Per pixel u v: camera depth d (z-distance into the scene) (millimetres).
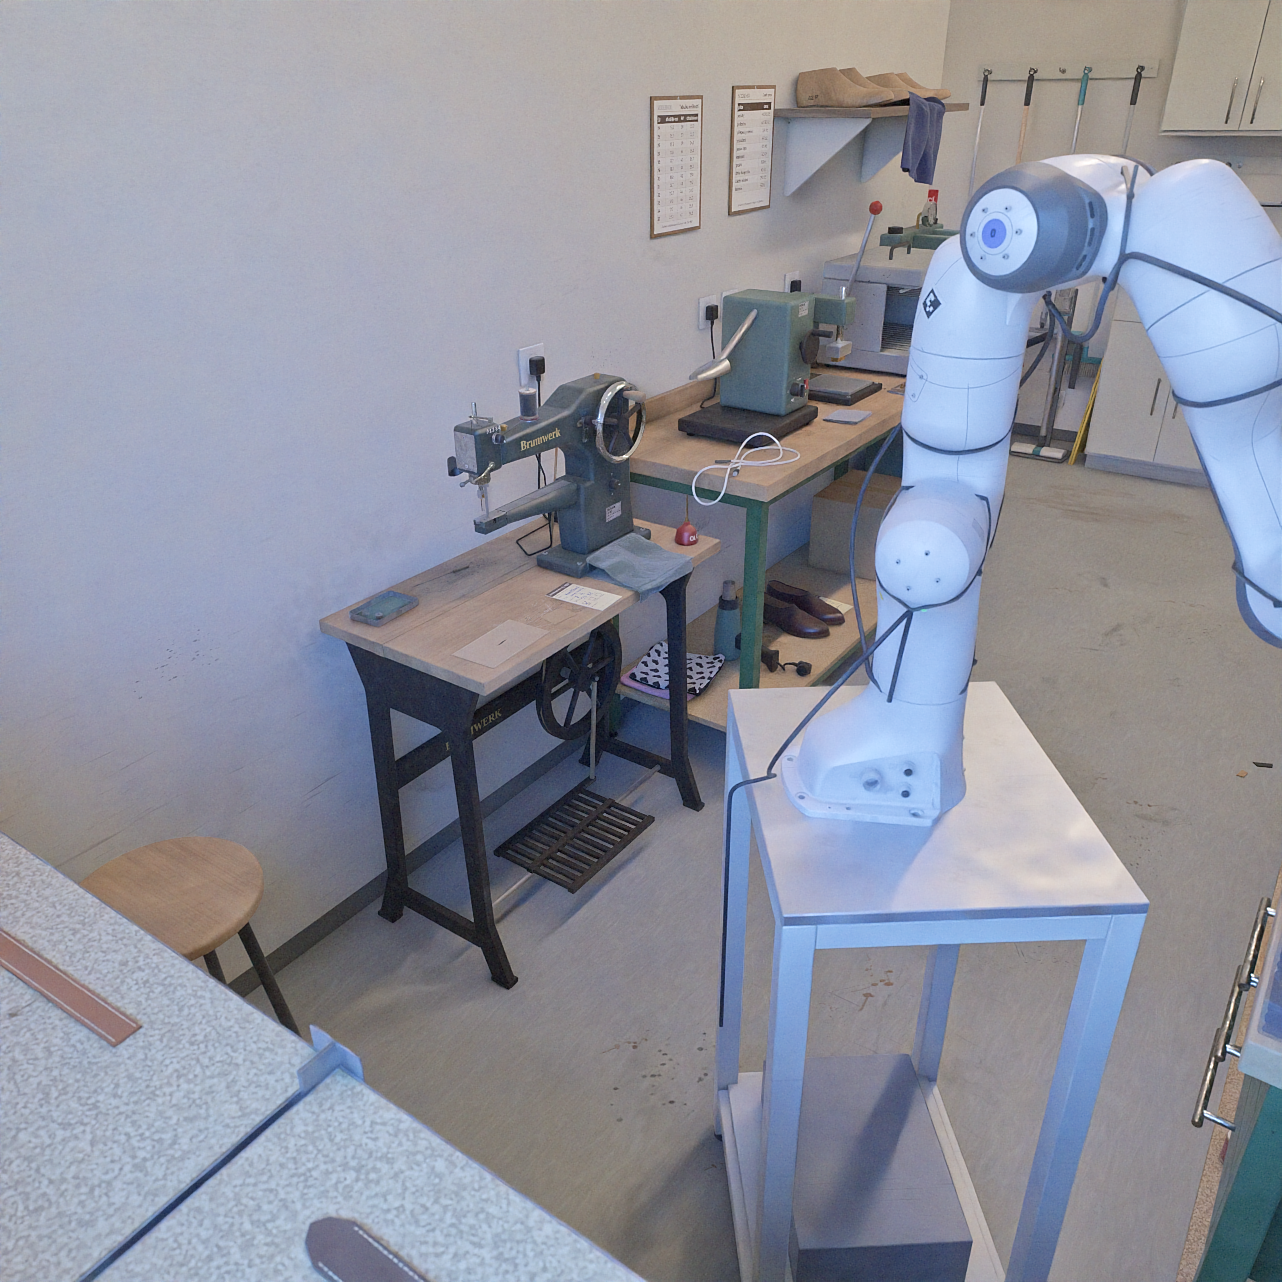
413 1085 2010
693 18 2581
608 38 2352
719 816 2738
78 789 1775
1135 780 2868
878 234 3762
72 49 1477
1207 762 2942
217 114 1667
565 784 2869
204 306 1732
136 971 816
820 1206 1523
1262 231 818
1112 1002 1170
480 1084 2011
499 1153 1882
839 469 3934
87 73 1500
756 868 2556
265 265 1803
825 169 3320
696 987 2221
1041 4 4898
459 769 2021
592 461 2198
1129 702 3228
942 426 1046
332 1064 731
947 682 1177
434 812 2565
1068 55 4912
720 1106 1804
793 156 3084
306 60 1768
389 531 2198
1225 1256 1119
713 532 3345
